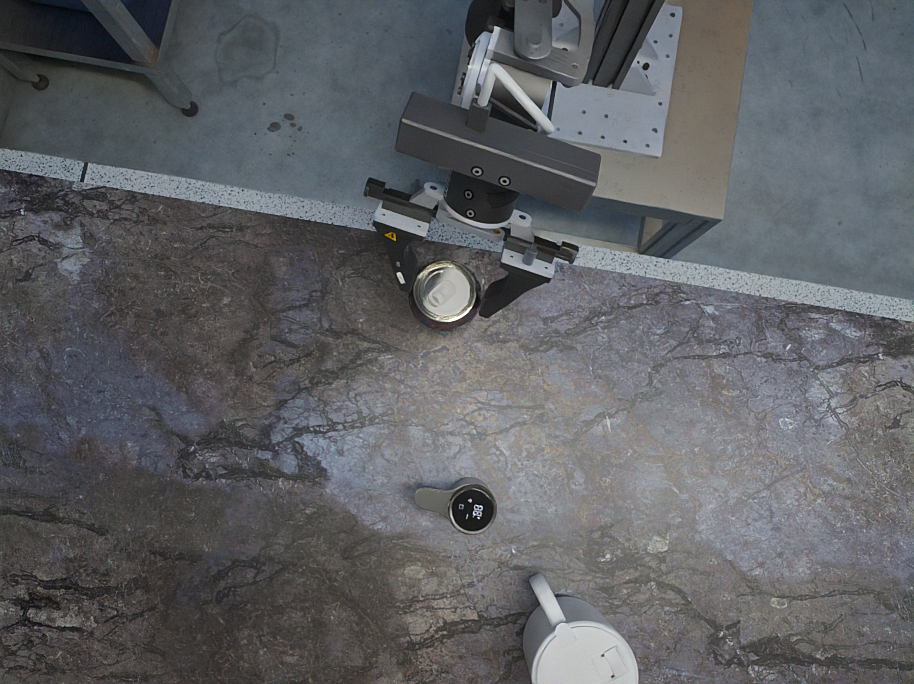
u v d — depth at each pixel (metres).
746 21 1.069
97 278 0.675
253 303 0.674
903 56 1.571
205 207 0.685
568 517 0.652
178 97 1.434
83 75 1.543
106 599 0.638
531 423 0.663
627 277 0.681
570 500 0.654
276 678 0.632
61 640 0.633
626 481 0.657
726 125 1.048
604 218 1.516
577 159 0.410
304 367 0.667
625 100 1.040
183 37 1.557
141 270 0.677
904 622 0.644
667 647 0.639
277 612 0.639
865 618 0.644
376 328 0.672
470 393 0.666
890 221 1.523
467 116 0.398
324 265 0.679
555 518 0.652
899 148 1.544
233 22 1.562
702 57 1.061
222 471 0.654
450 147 0.404
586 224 1.514
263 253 0.680
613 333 0.674
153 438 0.657
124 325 0.670
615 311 0.677
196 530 0.647
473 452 0.659
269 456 0.656
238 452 0.656
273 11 1.567
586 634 0.534
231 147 1.526
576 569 0.647
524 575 0.645
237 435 0.658
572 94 1.040
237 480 0.653
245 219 0.684
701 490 0.657
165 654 0.633
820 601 0.645
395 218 0.526
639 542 0.650
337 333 0.671
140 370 0.665
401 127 0.400
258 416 0.661
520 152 0.402
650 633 0.640
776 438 0.664
